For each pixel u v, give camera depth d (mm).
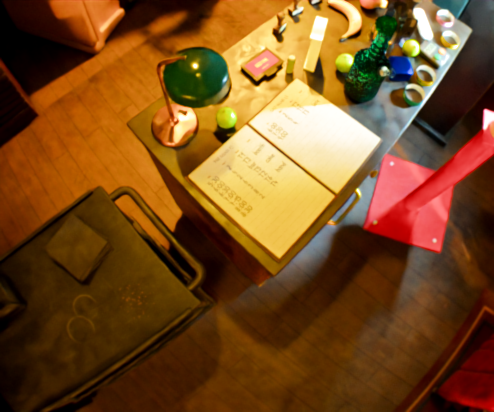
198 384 1140
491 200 1660
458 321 1265
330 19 1201
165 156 890
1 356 568
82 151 1843
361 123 957
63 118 1965
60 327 655
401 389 1080
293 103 978
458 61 1545
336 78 1050
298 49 1116
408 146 1896
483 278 1389
